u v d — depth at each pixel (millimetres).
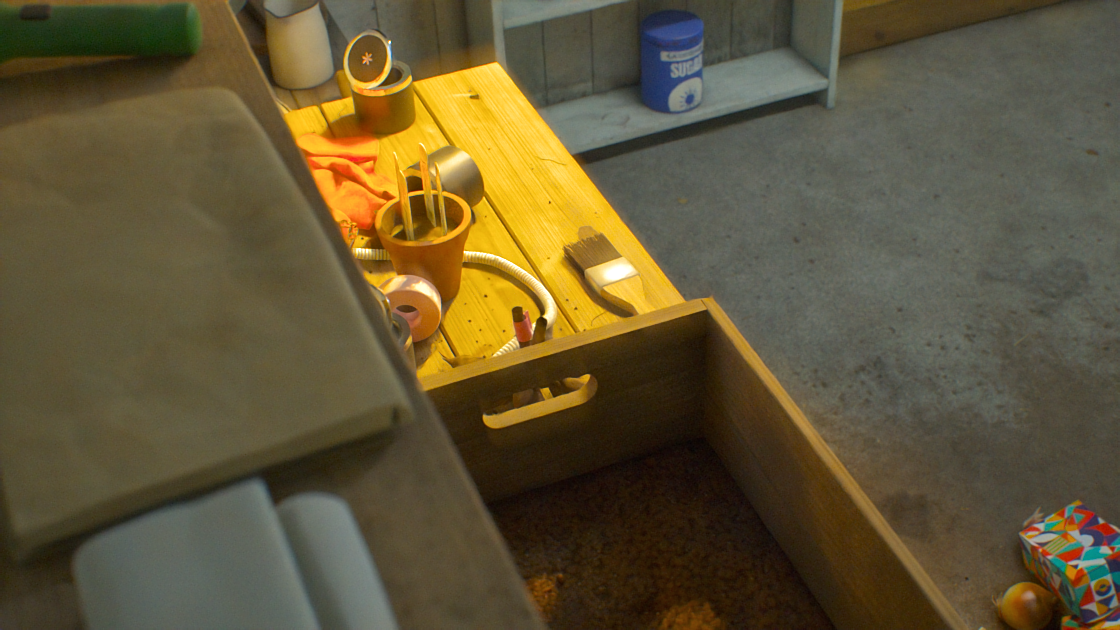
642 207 3115
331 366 587
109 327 603
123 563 484
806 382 2652
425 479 554
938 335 2740
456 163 1577
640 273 1526
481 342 1448
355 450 564
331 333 604
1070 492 2408
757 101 3303
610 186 3183
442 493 548
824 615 1101
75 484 536
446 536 531
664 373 1197
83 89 806
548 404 1182
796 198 3117
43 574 523
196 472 538
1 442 556
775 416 1094
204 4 882
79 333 598
